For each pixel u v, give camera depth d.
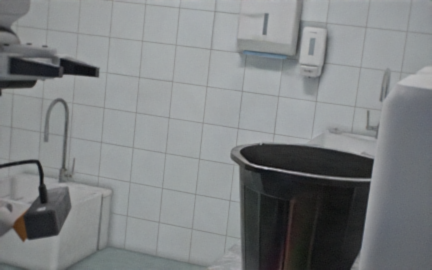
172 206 4.097
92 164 4.222
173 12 3.945
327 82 3.733
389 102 0.566
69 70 0.772
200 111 3.971
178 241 4.113
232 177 3.962
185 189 4.058
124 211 4.196
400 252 0.568
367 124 3.637
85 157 4.230
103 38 4.096
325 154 1.539
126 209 4.190
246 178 1.335
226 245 4.025
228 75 3.894
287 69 3.790
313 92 3.762
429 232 0.559
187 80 3.971
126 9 4.029
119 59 4.082
